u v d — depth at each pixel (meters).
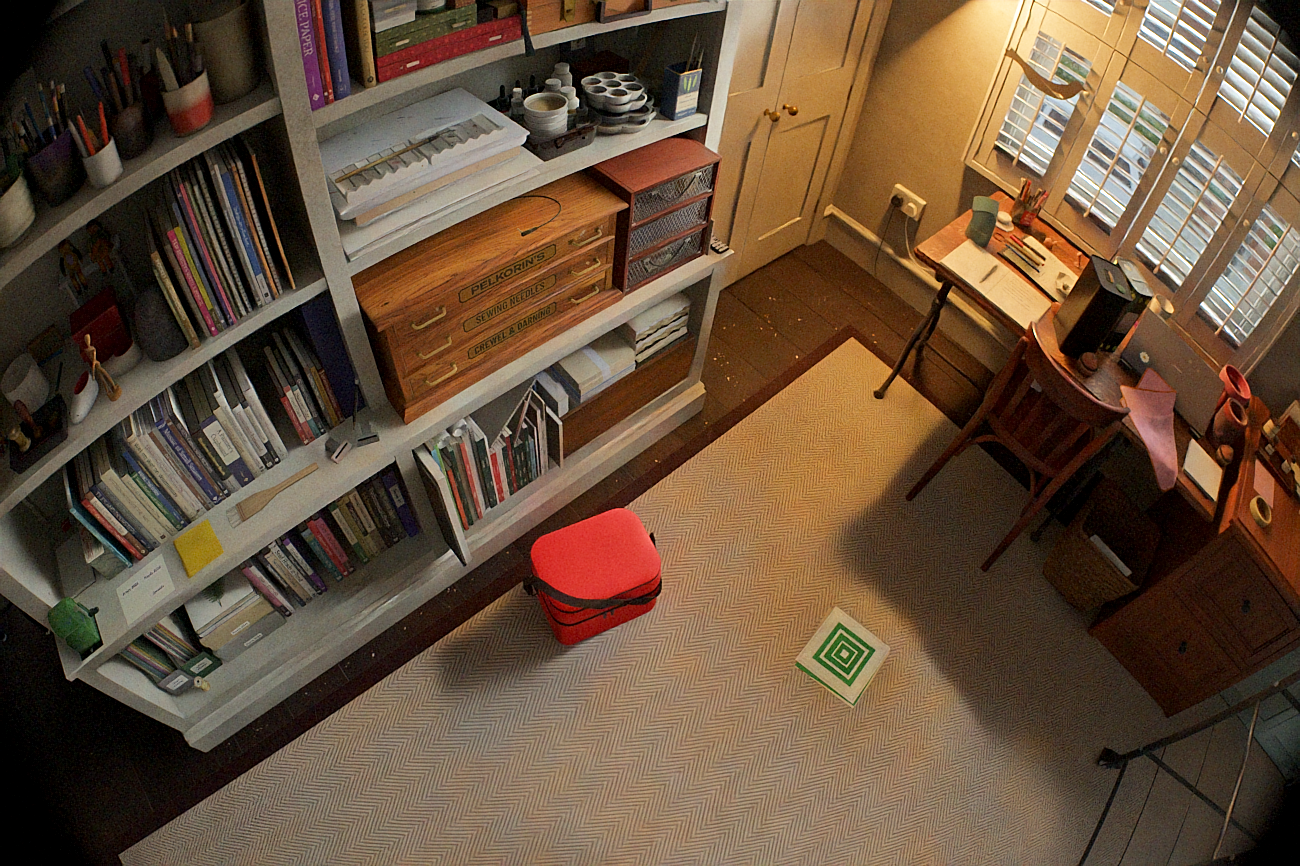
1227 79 1.154
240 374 1.061
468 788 1.469
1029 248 1.813
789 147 2.261
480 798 1.458
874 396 2.372
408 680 1.618
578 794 1.499
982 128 1.991
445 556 1.714
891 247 2.664
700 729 1.636
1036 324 1.536
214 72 0.672
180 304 0.823
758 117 1.988
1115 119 1.572
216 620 1.265
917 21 1.968
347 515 1.424
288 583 1.407
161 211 0.761
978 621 1.879
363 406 1.307
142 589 0.990
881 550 2.005
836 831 1.480
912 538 2.040
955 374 2.506
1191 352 1.549
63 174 0.554
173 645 1.203
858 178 2.604
